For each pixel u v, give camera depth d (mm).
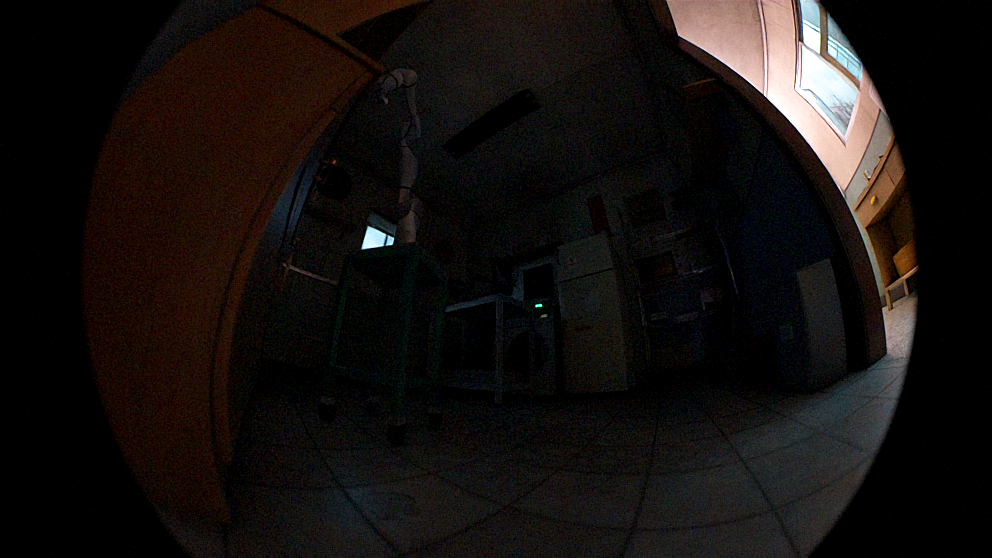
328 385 612
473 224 4174
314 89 239
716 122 820
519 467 438
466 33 1365
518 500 285
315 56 230
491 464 458
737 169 856
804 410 172
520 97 1982
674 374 1721
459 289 3578
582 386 1714
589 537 161
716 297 1475
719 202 1170
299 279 1504
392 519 192
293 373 1313
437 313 944
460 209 3779
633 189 2575
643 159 2547
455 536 179
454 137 2418
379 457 412
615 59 1473
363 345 1849
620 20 1086
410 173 993
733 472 170
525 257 3160
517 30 1342
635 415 823
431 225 3607
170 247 77
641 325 2094
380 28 562
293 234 905
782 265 619
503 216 3874
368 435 554
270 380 879
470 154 2745
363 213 2672
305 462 267
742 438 261
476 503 274
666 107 1592
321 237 2161
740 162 788
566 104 2046
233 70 105
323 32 223
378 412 844
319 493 191
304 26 187
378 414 863
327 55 251
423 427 770
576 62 1586
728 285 1538
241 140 150
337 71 274
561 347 2128
